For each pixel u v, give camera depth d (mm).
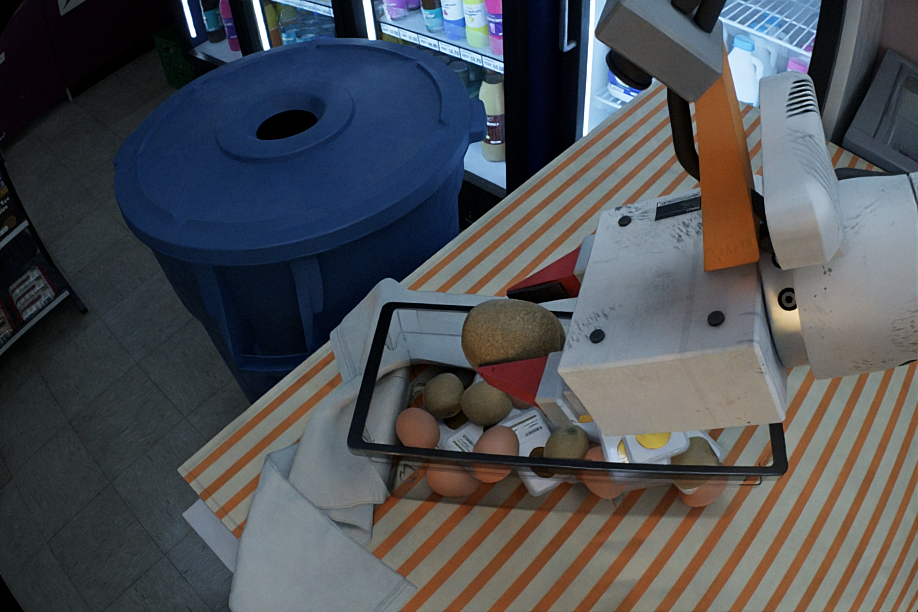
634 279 263
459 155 1117
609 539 647
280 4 2347
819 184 171
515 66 1493
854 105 1336
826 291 203
